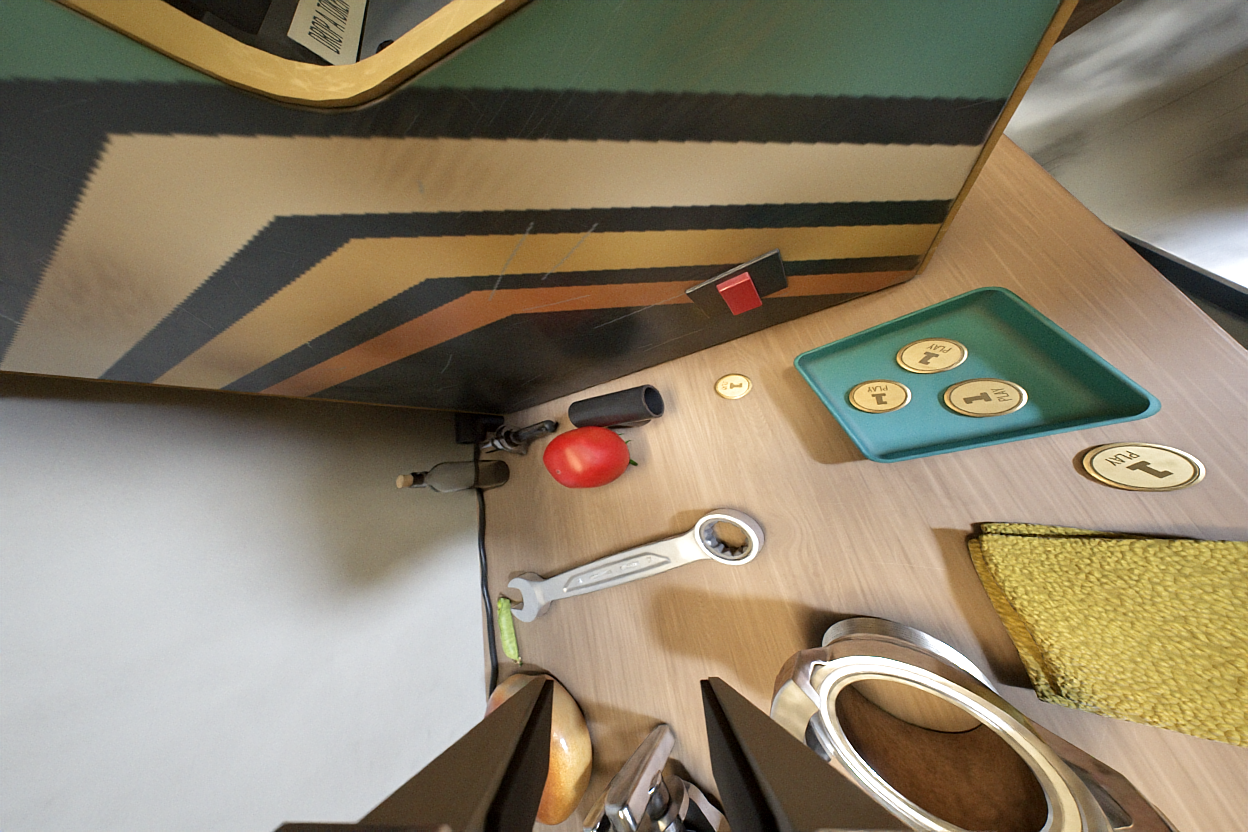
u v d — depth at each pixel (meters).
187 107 0.056
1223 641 0.090
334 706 0.233
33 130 0.056
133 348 0.128
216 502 0.225
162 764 0.176
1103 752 0.104
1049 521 0.119
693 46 0.056
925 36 0.059
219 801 0.185
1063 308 0.125
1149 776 0.099
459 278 0.111
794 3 0.052
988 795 0.101
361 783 0.229
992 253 0.140
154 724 0.178
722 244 0.110
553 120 0.065
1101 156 0.168
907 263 0.137
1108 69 0.172
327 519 0.269
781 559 0.169
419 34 0.056
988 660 0.122
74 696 0.165
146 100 0.054
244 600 0.219
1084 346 0.110
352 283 0.106
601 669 0.224
